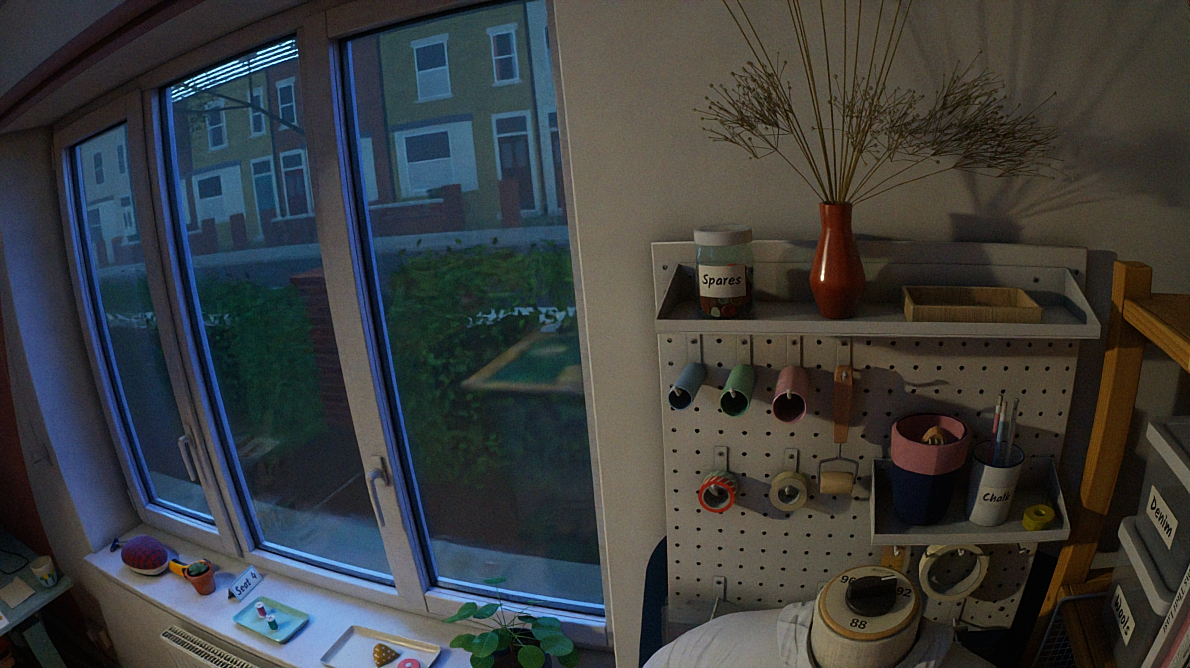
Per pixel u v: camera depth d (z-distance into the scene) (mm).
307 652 1408
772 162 735
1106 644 507
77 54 1052
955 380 704
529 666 1109
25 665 2109
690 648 668
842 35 659
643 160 788
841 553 819
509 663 1226
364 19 1107
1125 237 587
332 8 1123
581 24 761
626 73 762
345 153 1233
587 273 857
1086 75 552
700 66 729
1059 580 641
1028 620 762
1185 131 506
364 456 1445
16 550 1922
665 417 852
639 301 844
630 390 885
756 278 757
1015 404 621
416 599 1507
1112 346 559
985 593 756
